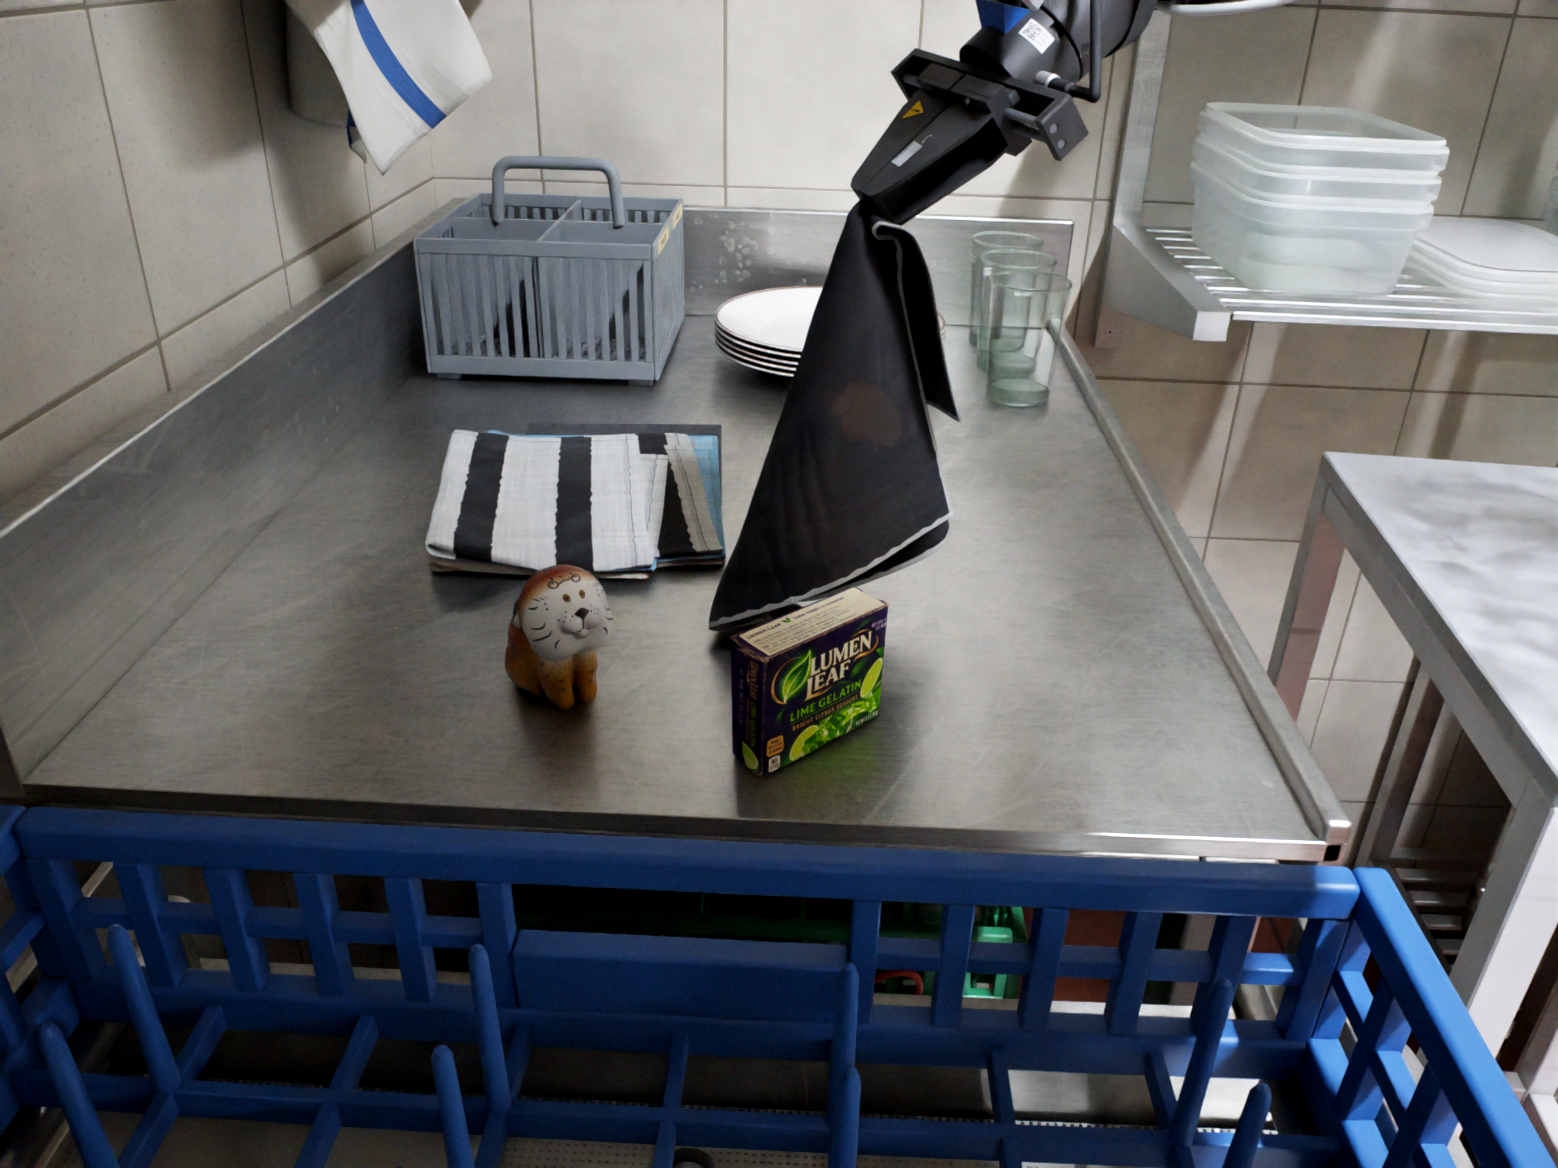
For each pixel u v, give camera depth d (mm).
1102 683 698
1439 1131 362
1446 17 1186
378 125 907
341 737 631
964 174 638
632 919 1069
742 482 939
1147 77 1208
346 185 1062
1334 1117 419
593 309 1201
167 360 782
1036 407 1110
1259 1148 411
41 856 420
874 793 603
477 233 1168
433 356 1117
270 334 854
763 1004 441
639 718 654
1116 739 649
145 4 735
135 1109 423
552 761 618
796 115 1255
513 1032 447
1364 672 1555
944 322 1174
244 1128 554
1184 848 582
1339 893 406
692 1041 452
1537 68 1204
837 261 650
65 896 432
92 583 644
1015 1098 569
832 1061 399
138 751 615
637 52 1231
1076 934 1693
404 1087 581
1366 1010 411
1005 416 1086
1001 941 1064
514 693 672
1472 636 702
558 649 623
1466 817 1662
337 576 787
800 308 1252
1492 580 767
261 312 911
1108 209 1289
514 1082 428
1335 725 1596
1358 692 1570
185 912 437
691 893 1222
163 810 594
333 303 949
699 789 602
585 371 1119
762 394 1120
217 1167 536
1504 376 1360
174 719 641
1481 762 1616
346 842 413
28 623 591
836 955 437
